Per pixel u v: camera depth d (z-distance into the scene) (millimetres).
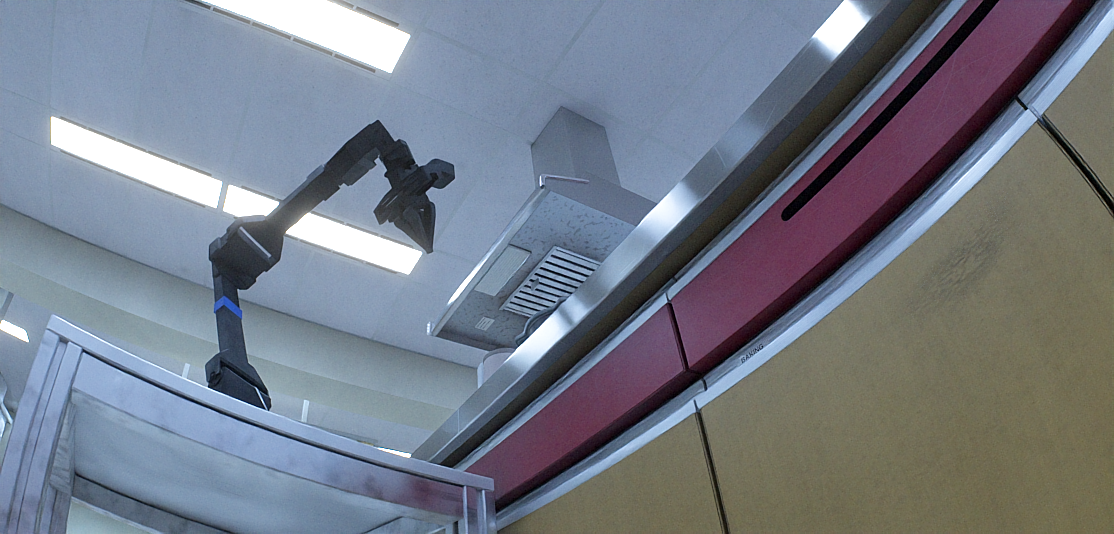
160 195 2673
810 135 421
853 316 328
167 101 2293
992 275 250
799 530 303
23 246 2500
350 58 2304
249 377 720
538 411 613
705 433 409
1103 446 161
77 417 457
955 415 245
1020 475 198
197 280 3170
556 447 560
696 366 442
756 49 2442
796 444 332
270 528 698
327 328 3582
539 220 1741
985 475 216
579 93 2551
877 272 322
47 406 316
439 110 2544
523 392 650
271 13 2103
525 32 2314
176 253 2989
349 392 3493
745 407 380
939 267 283
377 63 2346
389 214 943
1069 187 216
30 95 2072
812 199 387
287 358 3276
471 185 2869
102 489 606
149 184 2612
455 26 2263
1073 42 232
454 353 3893
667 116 2678
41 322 3349
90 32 1947
